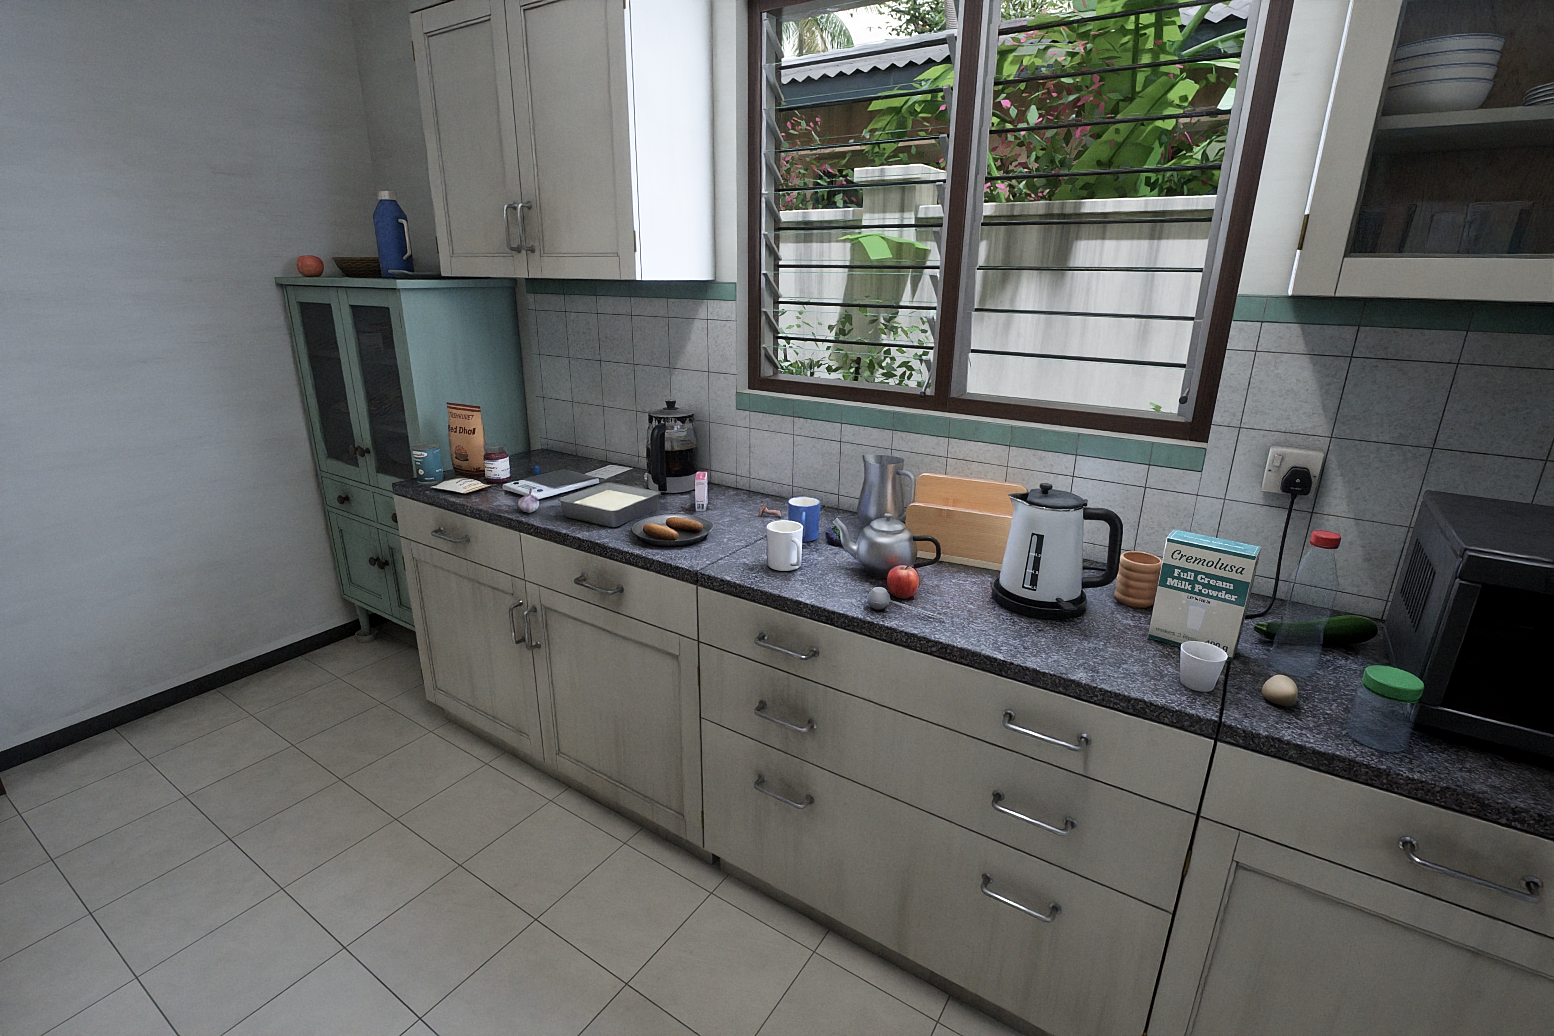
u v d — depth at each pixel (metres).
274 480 2.735
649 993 1.577
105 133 2.170
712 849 1.823
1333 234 1.061
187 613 2.577
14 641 2.207
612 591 1.734
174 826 2.026
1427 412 1.291
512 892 1.829
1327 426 1.376
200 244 2.414
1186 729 1.112
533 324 2.527
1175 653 1.274
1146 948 1.241
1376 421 1.334
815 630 1.461
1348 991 1.085
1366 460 1.357
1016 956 1.395
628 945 1.690
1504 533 1.017
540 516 1.942
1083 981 1.327
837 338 3.378
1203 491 1.521
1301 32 1.259
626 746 1.923
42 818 2.046
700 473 2.027
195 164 2.364
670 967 1.637
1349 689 1.167
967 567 1.637
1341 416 1.361
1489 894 0.949
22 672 2.235
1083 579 1.423
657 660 1.764
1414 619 1.111
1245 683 1.182
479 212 2.080
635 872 1.896
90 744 2.367
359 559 2.830
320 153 2.661
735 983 1.602
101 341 2.251
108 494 2.333
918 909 1.501
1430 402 1.285
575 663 1.953
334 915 1.756
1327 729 1.063
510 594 2.030
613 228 1.821
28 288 2.094
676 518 1.839
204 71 2.338
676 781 1.844
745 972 1.627
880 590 1.414
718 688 1.659
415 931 1.717
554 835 2.016
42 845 1.950
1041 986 1.381
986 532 1.609
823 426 1.990
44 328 2.138
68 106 2.093
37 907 1.761
